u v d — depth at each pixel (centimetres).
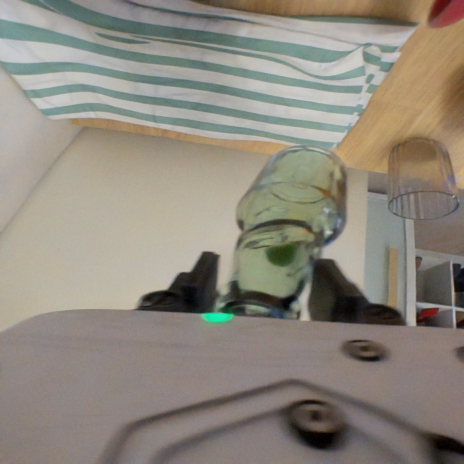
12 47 28.3
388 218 149.4
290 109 32.6
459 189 148.6
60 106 34.7
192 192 41.3
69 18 26.5
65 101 34.3
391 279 127.5
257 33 23.5
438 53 25.2
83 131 46.1
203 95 32.3
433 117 31.0
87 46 28.7
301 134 35.2
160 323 5.5
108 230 37.4
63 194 39.7
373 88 28.4
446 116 30.5
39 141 38.3
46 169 41.6
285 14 24.2
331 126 33.4
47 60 29.7
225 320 5.7
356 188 43.6
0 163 33.2
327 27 23.2
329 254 37.7
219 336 5.2
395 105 30.6
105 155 43.7
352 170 45.4
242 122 34.5
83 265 34.8
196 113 33.7
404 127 33.2
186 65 29.3
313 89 29.6
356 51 23.7
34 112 35.6
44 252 35.3
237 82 30.4
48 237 36.3
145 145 45.2
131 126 41.0
